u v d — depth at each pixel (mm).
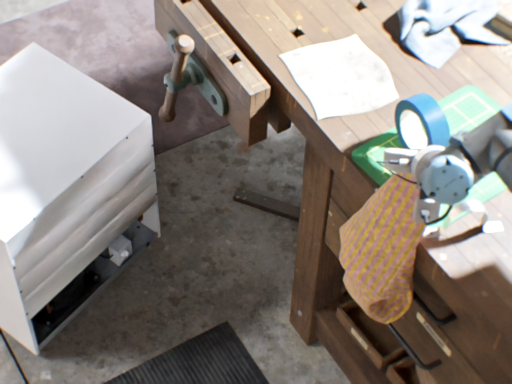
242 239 2825
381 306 1887
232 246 2811
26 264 2316
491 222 1752
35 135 2386
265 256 2789
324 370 2573
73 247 2446
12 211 2250
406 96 1939
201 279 2745
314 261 2341
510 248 1720
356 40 2032
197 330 2648
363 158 1842
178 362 2589
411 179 1633
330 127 1893
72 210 2359
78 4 3425
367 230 1766
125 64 3250
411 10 2028
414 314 1985
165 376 2565
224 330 2643
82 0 3438
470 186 1345
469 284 1677
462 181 1344
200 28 2062
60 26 3360
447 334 1899
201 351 2606
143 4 3423
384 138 1871
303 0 2109
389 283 1791
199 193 2928
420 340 2008
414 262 1777
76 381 2562
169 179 2961
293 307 2588
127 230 2707
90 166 2326
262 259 2783
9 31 3347
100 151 2353
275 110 2045
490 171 1364
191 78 2118
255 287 2727
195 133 3066
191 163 2998
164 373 2569
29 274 2351
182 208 2895
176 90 2111
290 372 2570
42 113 2428
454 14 2020
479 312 1651
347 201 2047
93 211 2434
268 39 2040
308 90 1950
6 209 2254
